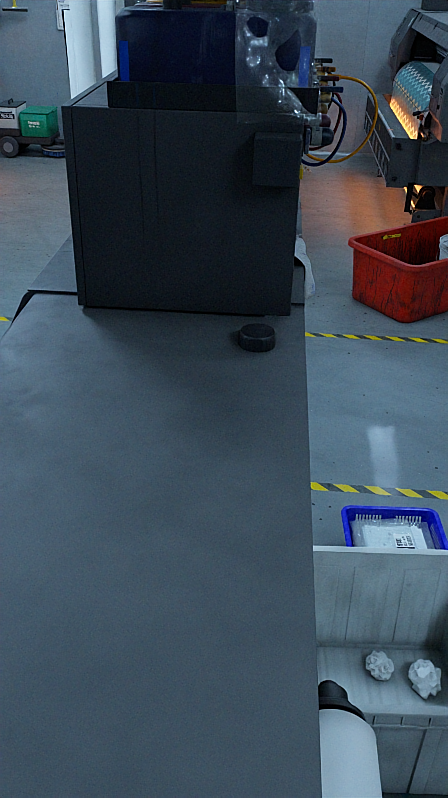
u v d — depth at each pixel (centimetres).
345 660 220.4
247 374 84.4
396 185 524.5
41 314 97.0
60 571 57.2
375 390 359.1
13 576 56.6
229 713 46.8
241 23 80.3
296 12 79.3
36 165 714.3
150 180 89.2
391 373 374.0
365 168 731.4
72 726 45.8
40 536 60.5
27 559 58.2
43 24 735.5
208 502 64.7
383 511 259.6
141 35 81.7
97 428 74.3
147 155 87.7
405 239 464.5
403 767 179.4
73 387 81.1
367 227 573.3
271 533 61.4
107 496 65.1
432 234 476.6
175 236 92.5
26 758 43.9
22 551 59.0
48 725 45.8
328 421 334.4
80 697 47.6
